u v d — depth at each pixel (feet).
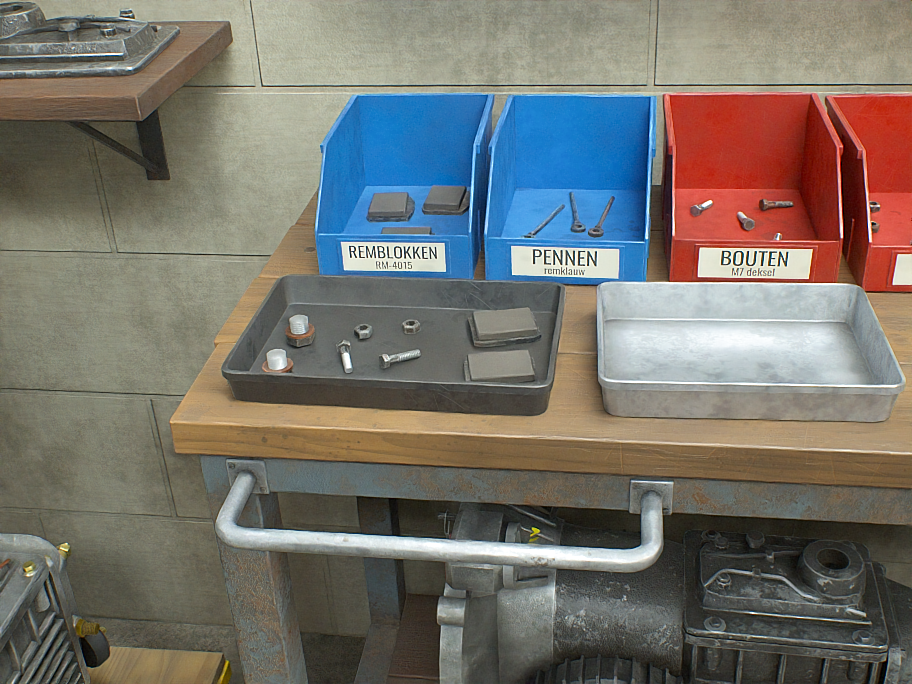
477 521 3.659
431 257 3.315
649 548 2.515
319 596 5.353
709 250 3.180
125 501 5.210
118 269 4.545
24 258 4.583
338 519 5.081
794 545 3.924
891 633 3.594
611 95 3.706
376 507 4.688
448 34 3.851
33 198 4.428
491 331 2.969
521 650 3.777
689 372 2.829
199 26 3.859
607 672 3.657
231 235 4.387
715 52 3.754
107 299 4.630
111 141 3.842
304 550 2.606
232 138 4.170
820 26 3.662
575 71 3.855
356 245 3.325
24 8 3.529
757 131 3.711
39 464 5.166
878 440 2.546
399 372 2.885
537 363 2.892
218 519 2.682
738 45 3.731
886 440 2.544
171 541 5.303
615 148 3.787
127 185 4.337
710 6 3.679
